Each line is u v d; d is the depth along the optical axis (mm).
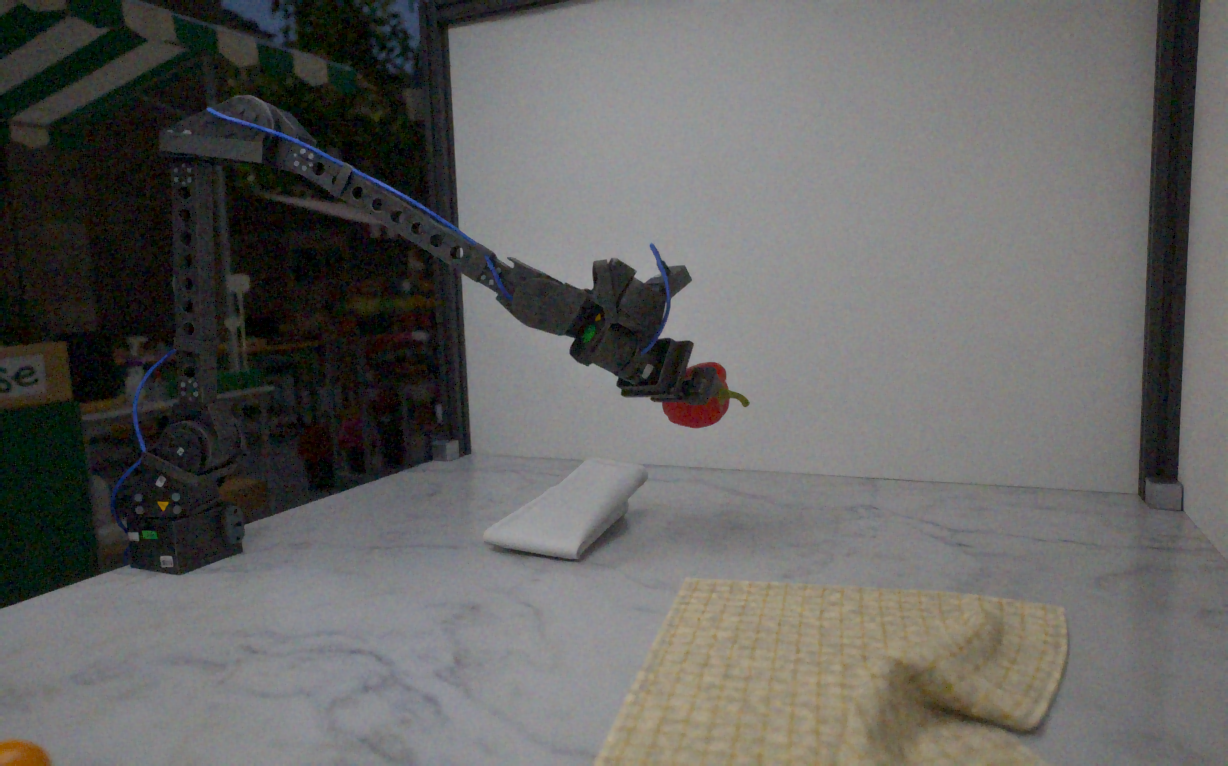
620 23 1427
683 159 1410
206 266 997
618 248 1480
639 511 1199
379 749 596
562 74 1484
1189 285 1085
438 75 1546
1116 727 589
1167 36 1077
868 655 706
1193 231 1069
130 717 655
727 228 1393
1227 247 922
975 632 681
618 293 931
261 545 1099
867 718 542
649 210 1447
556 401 1571
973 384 1263
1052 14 1161
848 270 1319
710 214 1402
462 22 1556
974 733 580
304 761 584
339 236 7951
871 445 1338
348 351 8093
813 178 1324
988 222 1227
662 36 1399
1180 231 1097
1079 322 1193
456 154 1596
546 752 584
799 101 1319
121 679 722
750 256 1382
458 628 806
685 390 970
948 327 1268
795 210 1342
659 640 752
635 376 964
